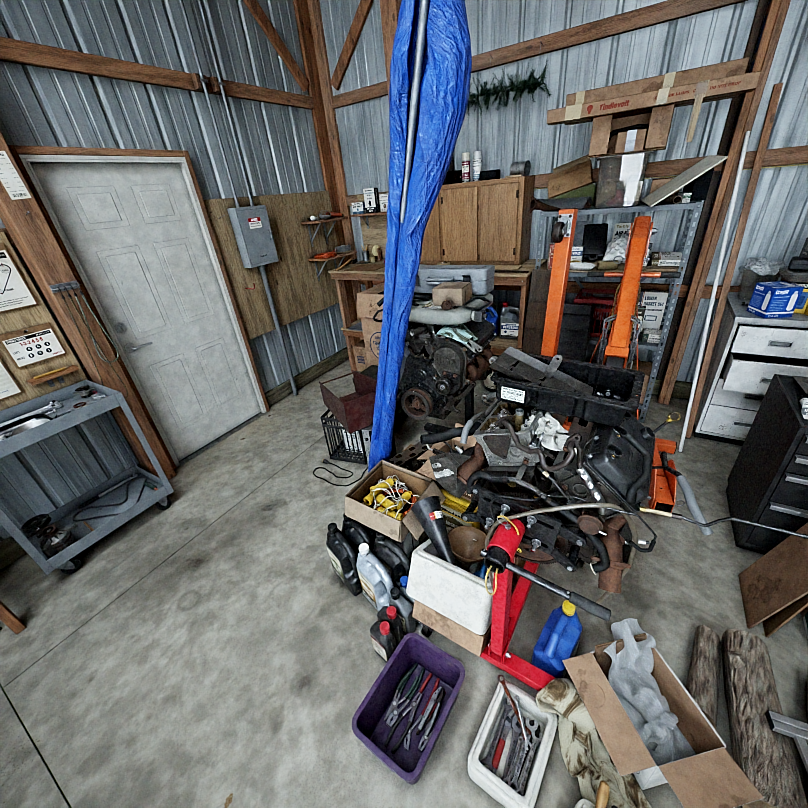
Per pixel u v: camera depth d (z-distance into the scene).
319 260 3.595
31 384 2.062
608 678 1.309
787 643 1.482
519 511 1.134
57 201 2.069
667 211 2.618
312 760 1.303
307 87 3.375
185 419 2.915
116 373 2.314
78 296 2.122
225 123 2.805
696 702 1.276
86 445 2.438
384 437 1.939
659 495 1.949
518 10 2.531
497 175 2.863
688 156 2.437
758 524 0.864
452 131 1.058
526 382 1.189
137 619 1.822
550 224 3.042
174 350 2.753
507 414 1.303
